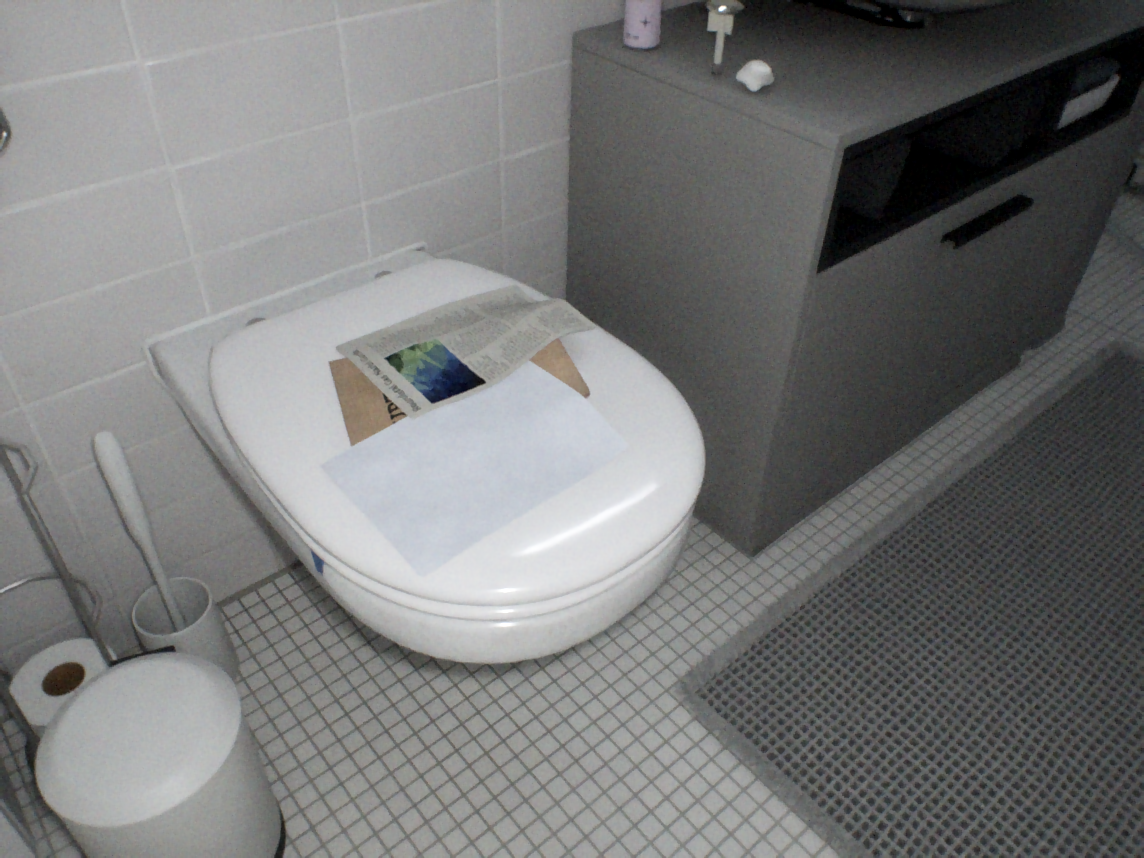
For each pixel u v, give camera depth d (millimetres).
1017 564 1302
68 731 799
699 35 1116
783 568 1297
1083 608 1246
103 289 902
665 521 716
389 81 991
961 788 1039
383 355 844
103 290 902
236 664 1134
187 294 963
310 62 922
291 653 1167
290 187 978
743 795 1035
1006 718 1113
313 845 980
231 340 881
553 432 765
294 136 952
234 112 897
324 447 760
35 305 868
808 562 1307
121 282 911
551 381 800
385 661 1162
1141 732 1099
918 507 1386
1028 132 1226
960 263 1248
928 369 1378
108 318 920
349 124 987
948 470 1439
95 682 840
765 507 1236
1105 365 1684
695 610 1236
